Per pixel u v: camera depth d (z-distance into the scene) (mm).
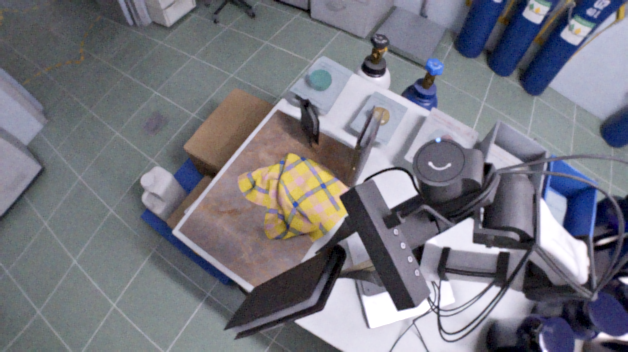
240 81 2158
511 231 310
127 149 1920
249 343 1444
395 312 677
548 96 2180
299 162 834
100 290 1520
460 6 2225
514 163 807
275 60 2248
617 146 1935
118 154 1903
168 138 1954
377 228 282
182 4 2398
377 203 296
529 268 467
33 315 1422
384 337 667
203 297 1538
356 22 2244
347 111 935
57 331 1393
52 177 1825
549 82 1999
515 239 306
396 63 2251
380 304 686
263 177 808
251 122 1534
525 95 2167
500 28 2153
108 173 1842
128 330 1435
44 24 2644
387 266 281
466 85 2179
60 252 1600
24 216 1691
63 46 2448
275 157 863
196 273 1592
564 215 786
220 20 2473
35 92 2190
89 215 1714
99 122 2021
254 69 2208
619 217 290
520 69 2297
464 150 302
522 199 313
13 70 2332
